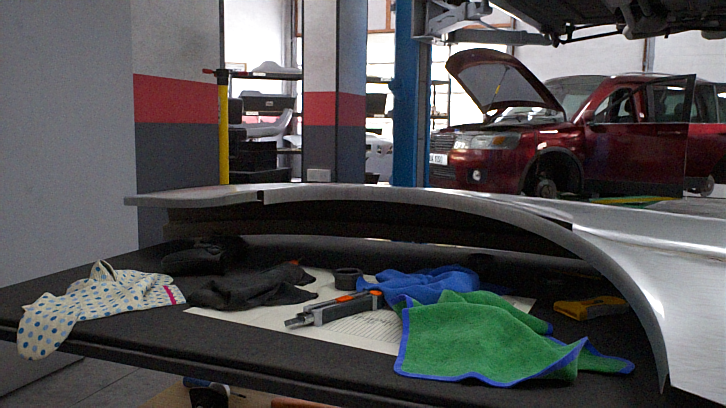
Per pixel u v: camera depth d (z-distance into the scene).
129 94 2.713
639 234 0.759
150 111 2.927
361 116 4.488
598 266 0.673
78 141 2.447
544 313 0.790
